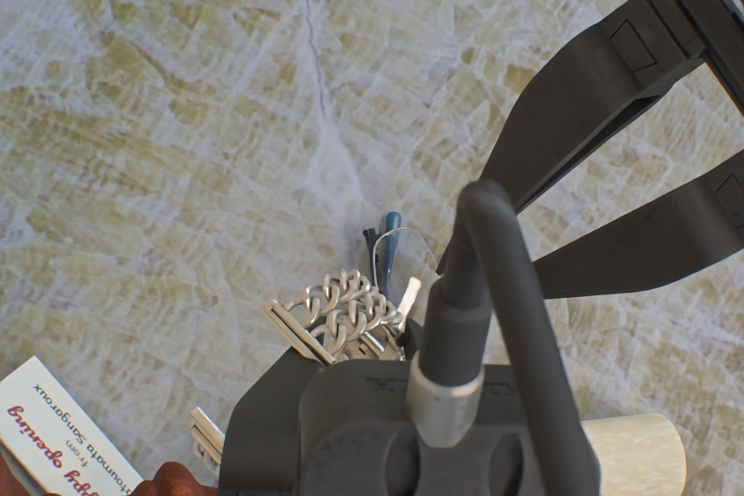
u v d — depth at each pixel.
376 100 0.586
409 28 0.590
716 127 0.611
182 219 0.571
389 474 0.208
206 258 0.572
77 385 0.562
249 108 0.577
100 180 0.566
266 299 0.576
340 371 0.221
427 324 0.192
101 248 0.565
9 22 0.562
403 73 0.588
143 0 0.572
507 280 0.168
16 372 0.537
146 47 0.571
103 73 0.568
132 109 0.569
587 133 0.311
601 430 0.553
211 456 0.370
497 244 0.170
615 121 0.342
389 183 0.586
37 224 0.561
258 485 0.307
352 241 0.582
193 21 0.575
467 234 0.177
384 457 0.204
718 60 0.306
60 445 0.530
